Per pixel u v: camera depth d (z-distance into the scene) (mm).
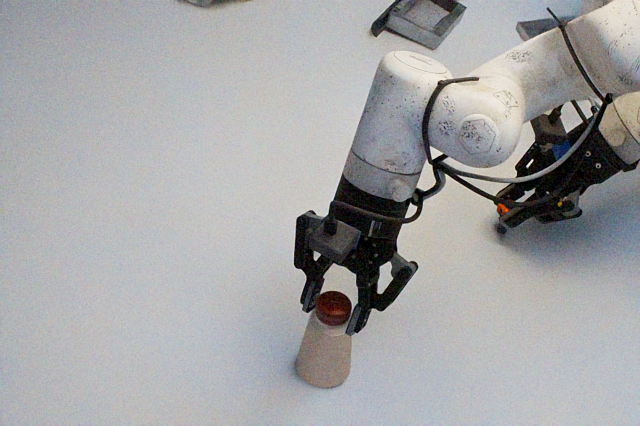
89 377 1193
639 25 962
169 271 1319
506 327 1312
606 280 1388
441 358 1266
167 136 1500
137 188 1418
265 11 1748
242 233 1379
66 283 1288
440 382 1240
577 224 1459
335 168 1489
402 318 1304
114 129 1498
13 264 1300
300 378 1223
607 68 998
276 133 1529
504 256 1400
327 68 1654
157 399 1182
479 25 1785
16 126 1481
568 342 1305
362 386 1224
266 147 1505
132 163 1452
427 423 1197
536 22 1779
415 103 1031
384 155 1059
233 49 1663
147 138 1492
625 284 1387
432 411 1210
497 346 1289
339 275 1344
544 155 1412
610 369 1281
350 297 1320
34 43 1620
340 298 1168
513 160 1542
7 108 1506
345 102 1598
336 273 1346
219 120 1537
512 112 1014
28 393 1169
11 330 1228
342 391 1216
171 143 1490
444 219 1438
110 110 1527
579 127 1334
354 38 1720
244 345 1249
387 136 1052
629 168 1317
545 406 1232
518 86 1092
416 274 1360
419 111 1031
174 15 1712
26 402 1161
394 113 1042
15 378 1182
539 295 1356
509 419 1213
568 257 1411
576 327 1324
